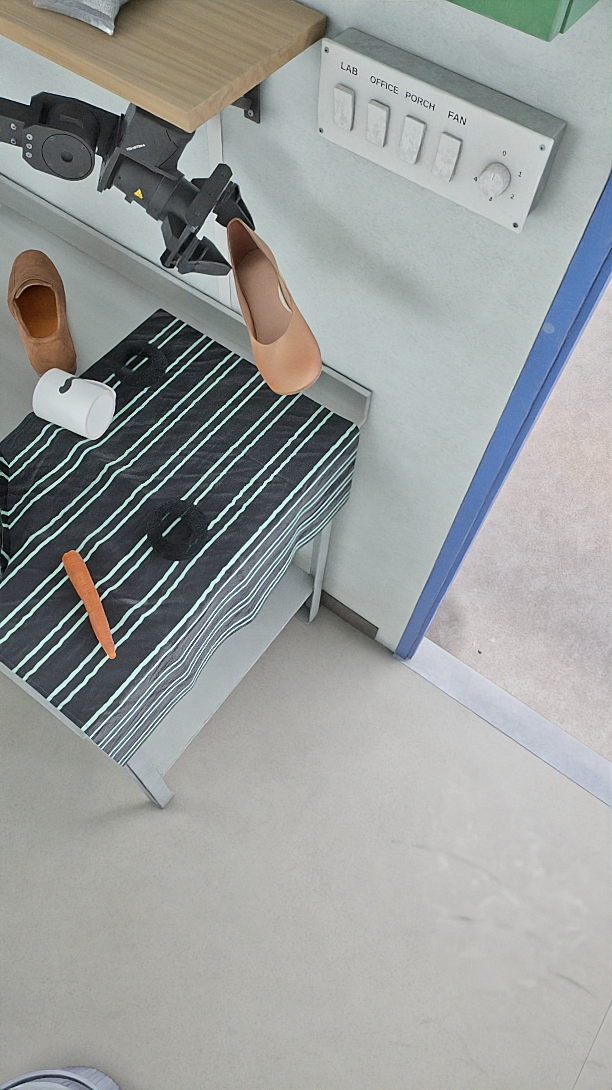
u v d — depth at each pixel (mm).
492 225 821
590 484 2159
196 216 844
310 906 1601
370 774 1739
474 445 1110
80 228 1319
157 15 742
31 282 1205
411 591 1581
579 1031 1511
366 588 1709
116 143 815
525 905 1619
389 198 880
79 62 707
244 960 1548
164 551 1077
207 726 1777
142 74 693
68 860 1625
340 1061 1471
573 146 706
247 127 936
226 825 1673
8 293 1271
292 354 837
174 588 1053
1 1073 1440
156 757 1544
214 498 1127
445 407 1088
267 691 1824
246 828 1671
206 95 682
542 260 814
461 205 774
